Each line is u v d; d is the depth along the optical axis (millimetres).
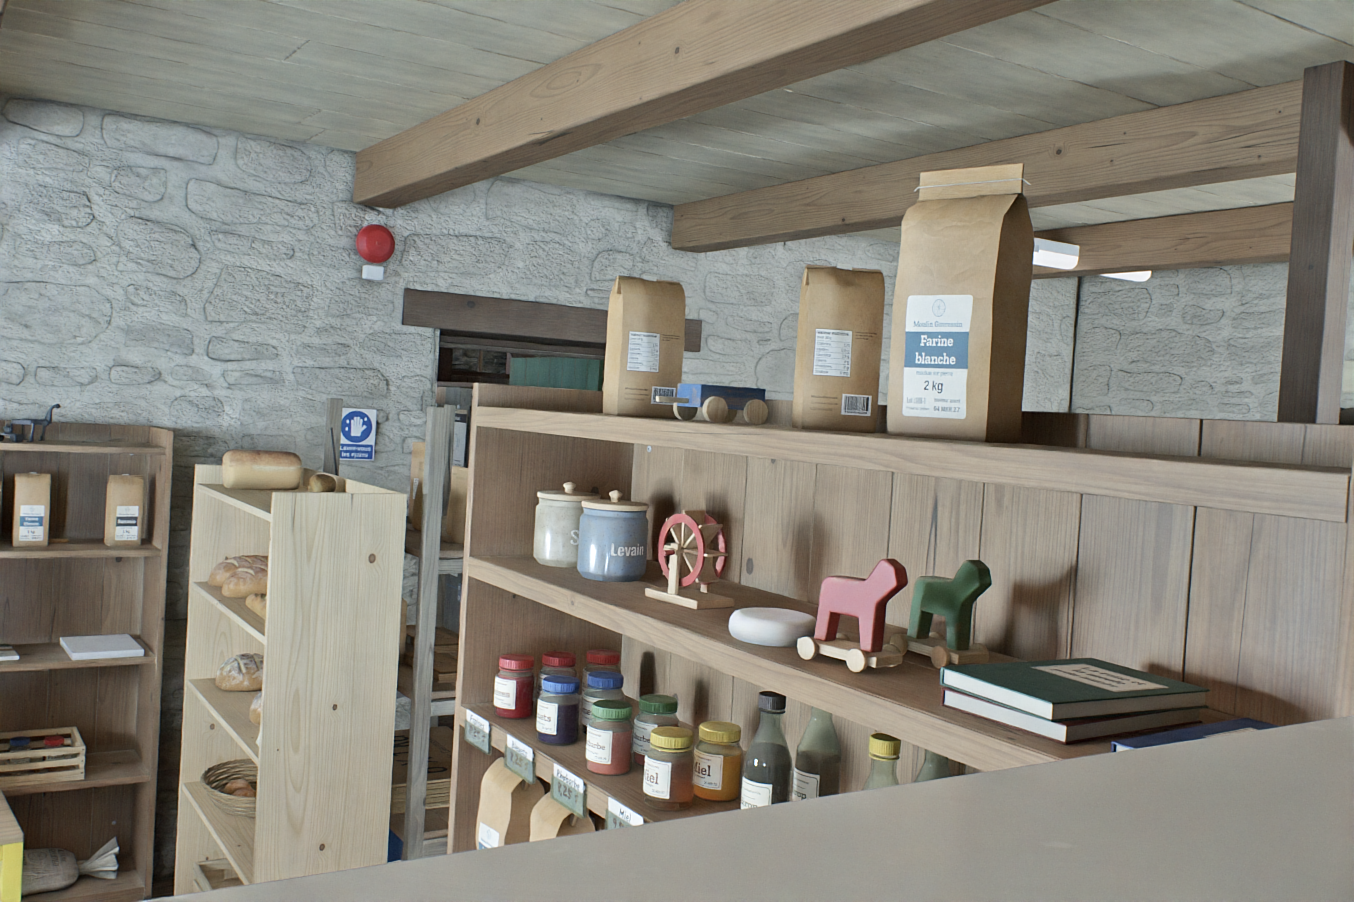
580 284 5249
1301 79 3019
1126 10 2621
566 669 2227
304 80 3662
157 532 4141
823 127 3856
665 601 1747
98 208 4226
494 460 2127
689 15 2700
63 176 4163
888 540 1685
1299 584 1189
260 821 3149
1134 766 430
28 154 4096
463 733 2126
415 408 4887
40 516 3964
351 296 4713
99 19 3160
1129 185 3471
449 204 4904
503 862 305
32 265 4129
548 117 3281
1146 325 6564
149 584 4235
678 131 4032
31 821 4203
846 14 2244
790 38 2385
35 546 3966
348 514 3225
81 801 4284
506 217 5038
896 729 1200
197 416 4437
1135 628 1343
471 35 3103
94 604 4269
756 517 1943
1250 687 1228
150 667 4162
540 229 5122
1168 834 359
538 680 2108
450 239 4910
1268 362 5962
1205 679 1270
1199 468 930
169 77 3727
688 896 291
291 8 2968
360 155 4644
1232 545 1250
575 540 2033
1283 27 2667
